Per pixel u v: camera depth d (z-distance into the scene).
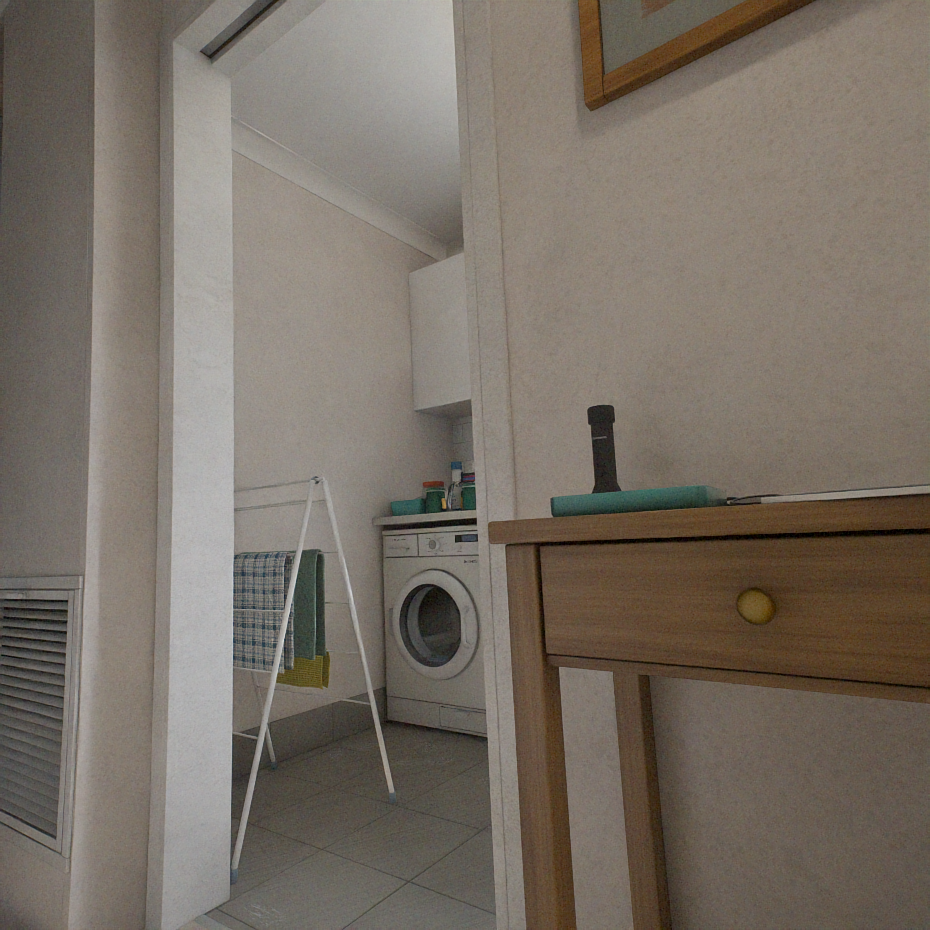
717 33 0.770
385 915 1.370
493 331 0.946
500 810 0.880
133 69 1.576
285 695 2.428
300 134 2.556
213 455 1.547
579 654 0.550
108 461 1.417
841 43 0.710
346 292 2.935
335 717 2.600
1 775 1.500
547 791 0.557
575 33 0.914
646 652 0.515
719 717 0.731
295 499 2.565
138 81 1.583
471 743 2.474
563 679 0.850
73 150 1.542
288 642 1.809
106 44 1.530
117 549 1.412
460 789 2.026
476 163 0.990
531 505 0.899
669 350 0.796
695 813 0.740
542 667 0.570
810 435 0.697
